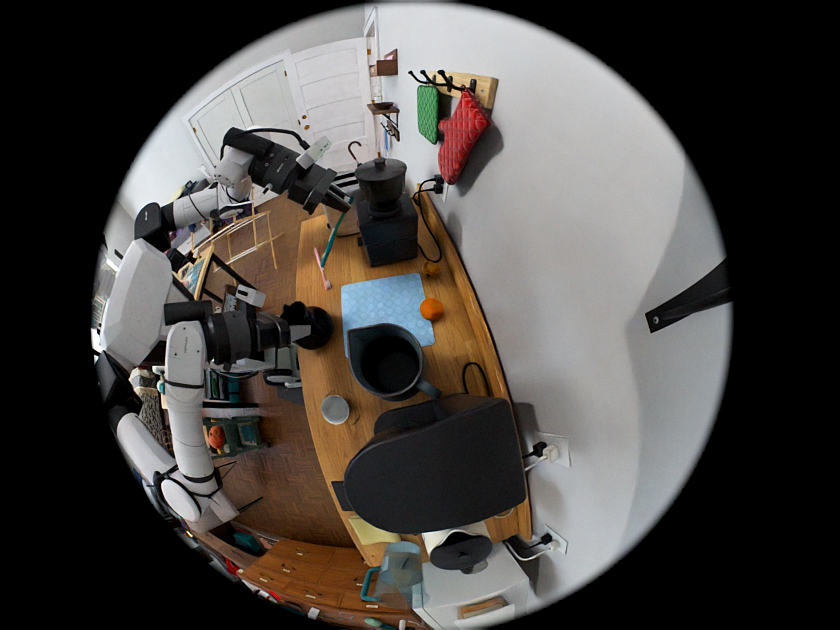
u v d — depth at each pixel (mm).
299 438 1158
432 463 181
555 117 104
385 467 179
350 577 374
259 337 272
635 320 114
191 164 1054
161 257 166
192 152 875
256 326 268
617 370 142
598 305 167
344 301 556
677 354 57
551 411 281
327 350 509
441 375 490
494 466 177
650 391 88
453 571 218
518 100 131
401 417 421
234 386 1180
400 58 299
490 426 195
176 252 1174
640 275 99
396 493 166
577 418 212
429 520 151
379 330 296
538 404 324
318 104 1076
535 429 335
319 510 930
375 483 171
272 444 1115
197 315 180
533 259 274
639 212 76
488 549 157
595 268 160
